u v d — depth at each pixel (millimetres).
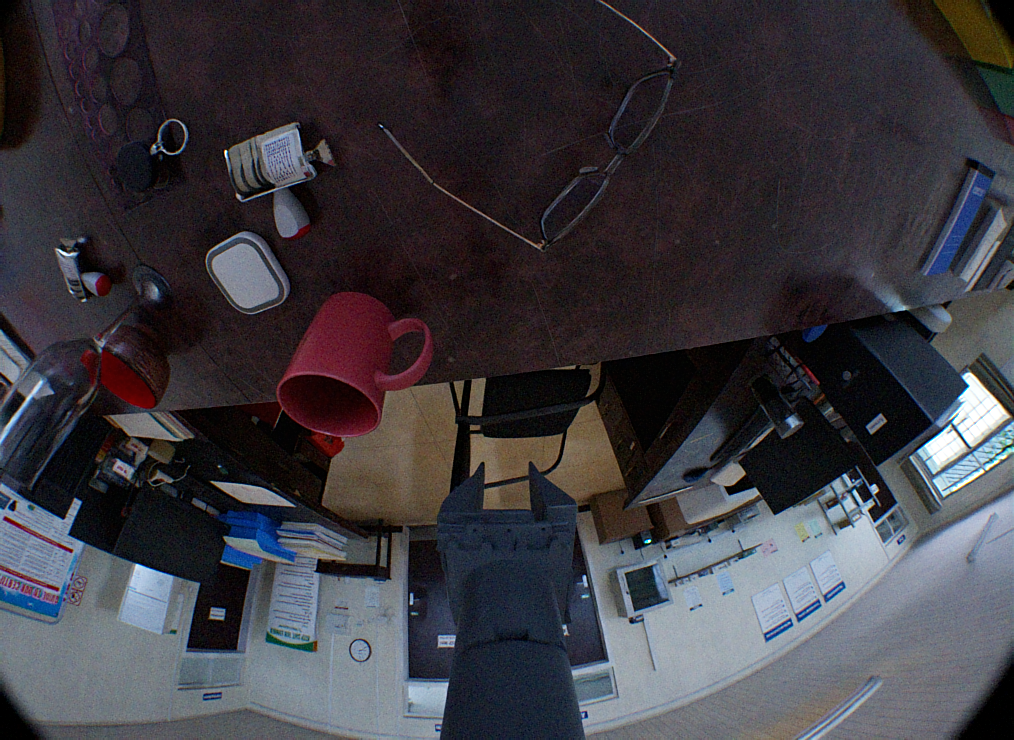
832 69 107
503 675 77
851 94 117
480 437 2082
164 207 149
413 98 146
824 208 204
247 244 183
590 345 316
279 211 163
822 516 2765
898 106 105
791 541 2692
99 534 455
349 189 181
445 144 170
